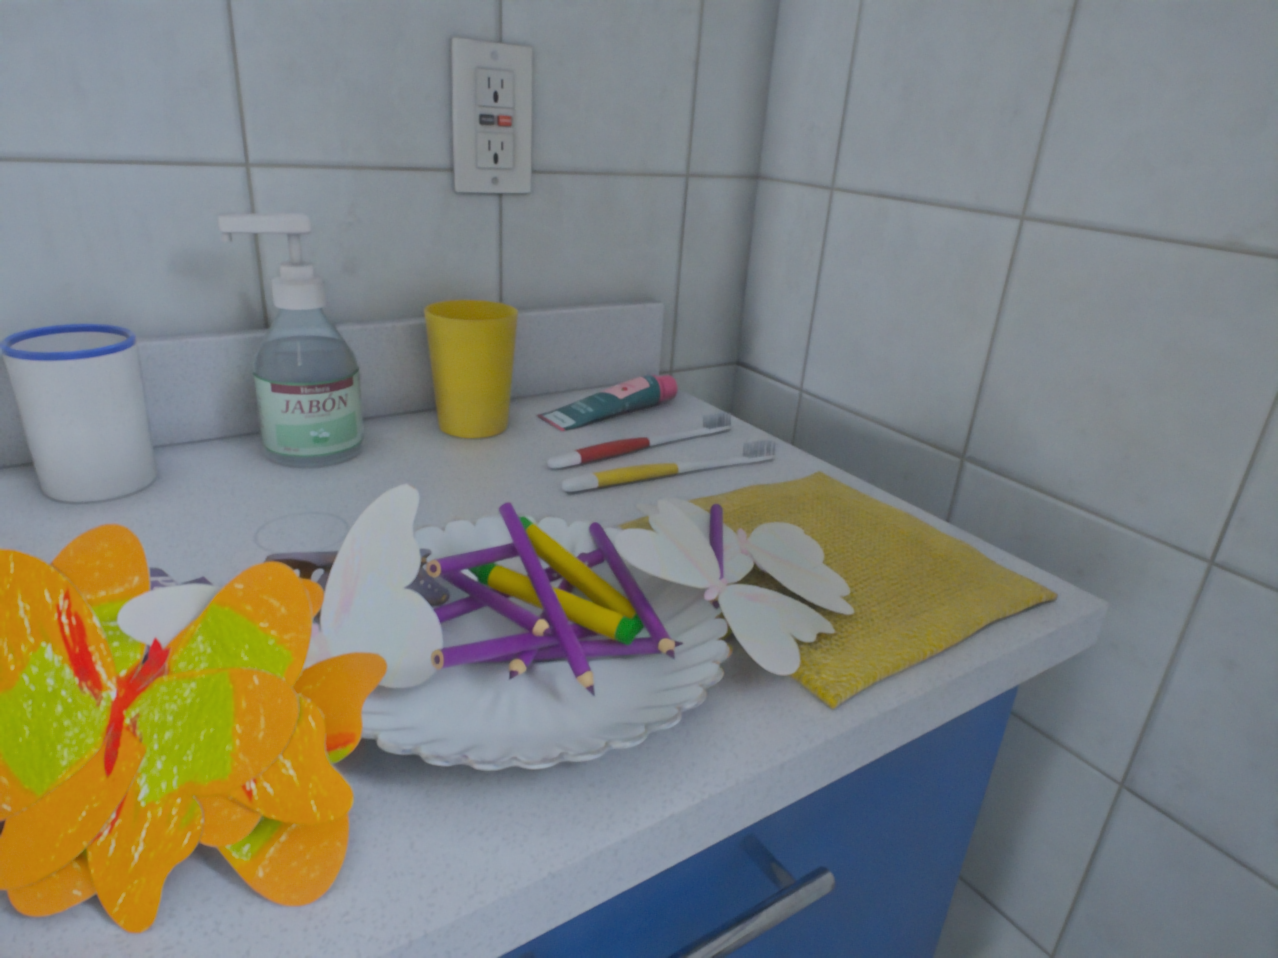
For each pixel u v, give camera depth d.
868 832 0.505
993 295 0.661
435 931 0.277
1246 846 0.575
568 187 0.744
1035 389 0.646
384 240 0.672
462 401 0.660
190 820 0.274
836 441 0.831
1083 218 0.593
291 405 0.581
